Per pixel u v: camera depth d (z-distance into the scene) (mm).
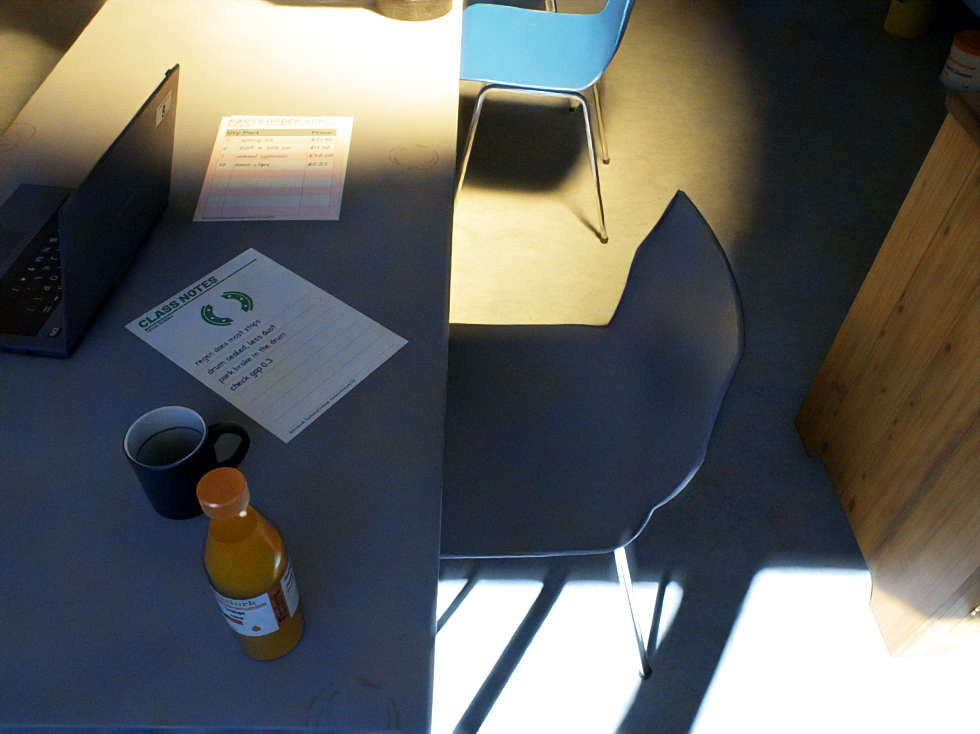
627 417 1278
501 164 2628
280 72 1493
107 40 1552
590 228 2408
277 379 963
